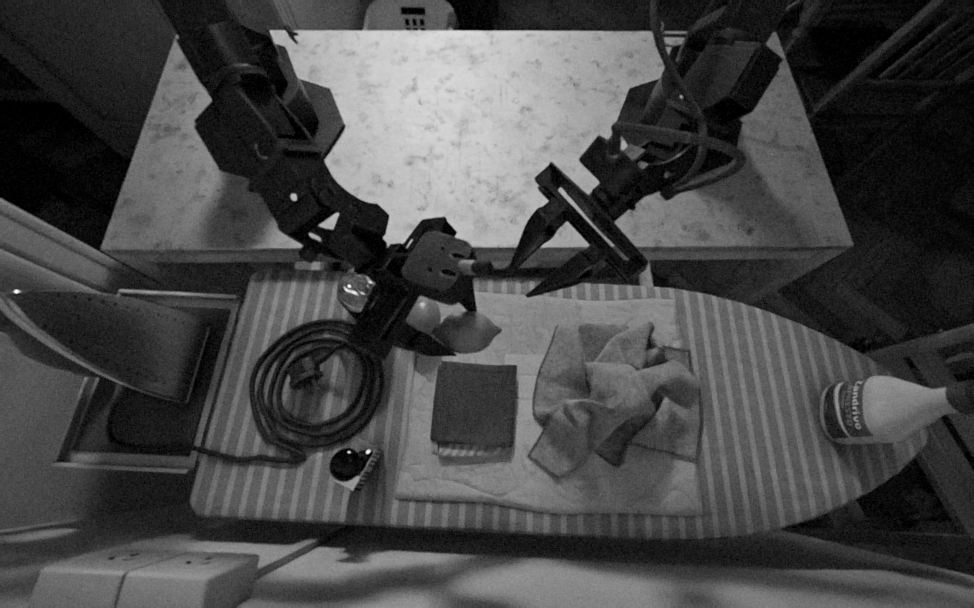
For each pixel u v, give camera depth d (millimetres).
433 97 737
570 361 586
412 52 776
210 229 639
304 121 667
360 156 690
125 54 1268
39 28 1221
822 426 573
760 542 749
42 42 1268
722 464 559
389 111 725
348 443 564
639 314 631
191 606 282
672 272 1633
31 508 576
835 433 553
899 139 1880
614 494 543
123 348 464
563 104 735
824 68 1404
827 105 1311
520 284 649
